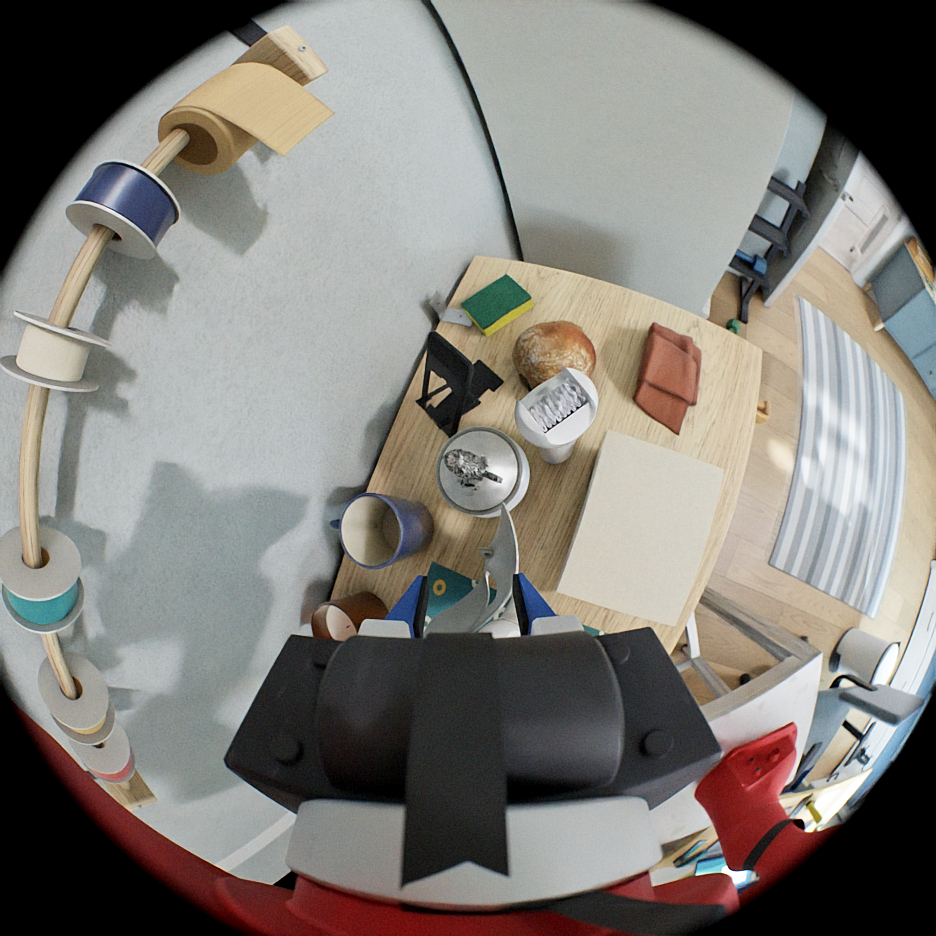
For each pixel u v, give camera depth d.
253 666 0.325
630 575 0.256
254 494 0.272
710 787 0.227
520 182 0.372
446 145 0.256
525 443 0.379
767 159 0.098
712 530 0.306
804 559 0.856
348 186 0.200
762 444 0.985
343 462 0.391
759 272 0.734
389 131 0.184
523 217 0.461
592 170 0.292
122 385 0.116
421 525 0.358
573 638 0.050
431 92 0.172
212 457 0.214
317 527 0.386
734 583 0.977
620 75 0.103
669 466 0.255
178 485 0.187
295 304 0.230
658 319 0.343
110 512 0.128
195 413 0.185
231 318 0.181
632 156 0.232
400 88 0.144
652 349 0.306
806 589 0.835
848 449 0.786
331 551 0.433
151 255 0.071
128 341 0.109
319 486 0.364
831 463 0.832
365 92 0.125
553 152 0.284
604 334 0.362
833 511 0.811
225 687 0.275
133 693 0.136
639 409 0.344
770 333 0.975
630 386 0.349
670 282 0.451
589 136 0.229
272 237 0.172
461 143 0.272
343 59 0.073
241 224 0.142
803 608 0.826
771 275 0.850
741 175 0.154
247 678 0.316
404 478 0.419
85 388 0.060
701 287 0.412
